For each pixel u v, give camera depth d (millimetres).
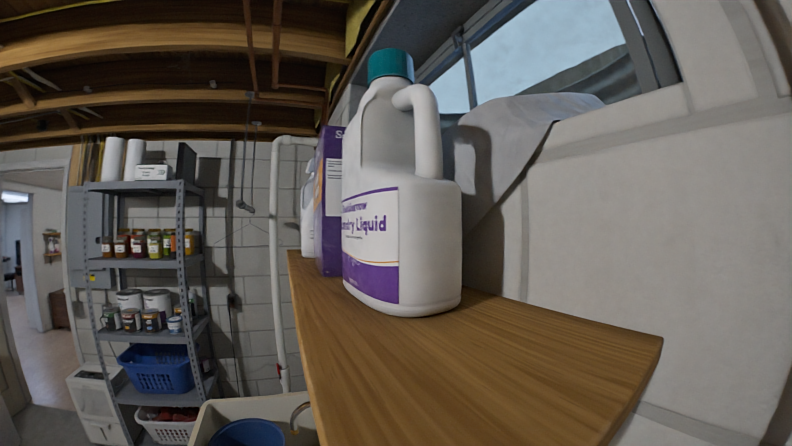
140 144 1066
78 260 966
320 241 372
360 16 601
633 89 505
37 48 305
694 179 89
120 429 833
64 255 965
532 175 214
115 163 962
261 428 732
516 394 89
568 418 66
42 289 1707
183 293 1059
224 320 1468
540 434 63
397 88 243
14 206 2465
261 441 722
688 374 80
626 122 129
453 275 204
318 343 149
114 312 913
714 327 72
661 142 107
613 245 143
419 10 509
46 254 1819
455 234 206
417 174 208
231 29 624
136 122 1069
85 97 660
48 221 1916
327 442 68
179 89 873
